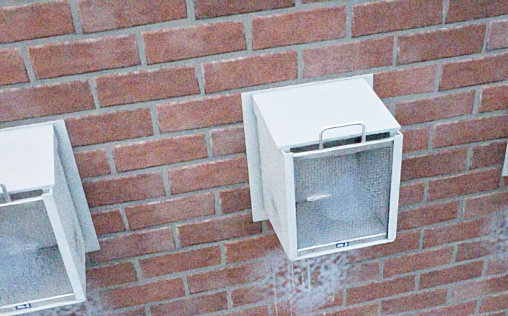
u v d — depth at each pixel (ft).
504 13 4.600
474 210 5.648
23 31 3.889
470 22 4.584
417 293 6.107
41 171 3.870
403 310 6.194
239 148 4.717
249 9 4.140
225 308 5.621
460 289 6.219
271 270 5.488
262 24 4.219
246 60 4.337
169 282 5.296
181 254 5.163
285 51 4.372
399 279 5.930
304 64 4.460
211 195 4.901
